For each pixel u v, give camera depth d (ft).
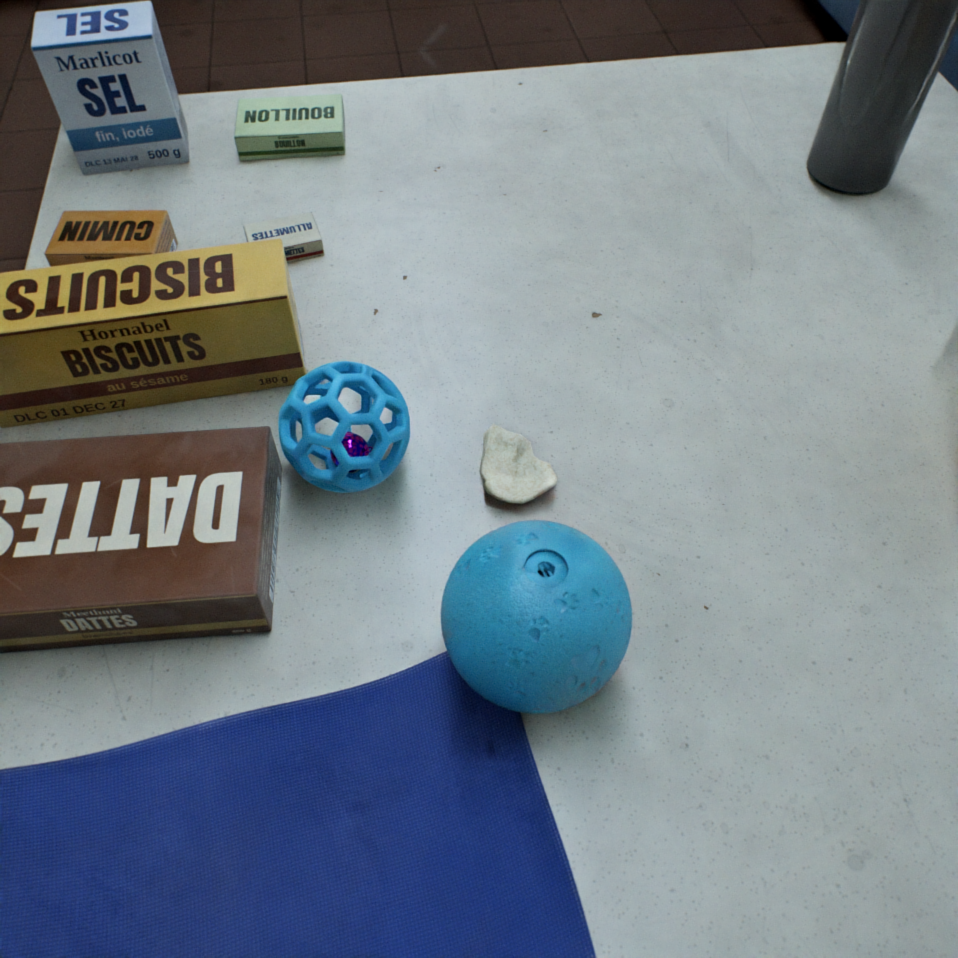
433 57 7.678
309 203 2.245
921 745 1.371
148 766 1.342
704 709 1.406
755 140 2.430
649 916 1.219
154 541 1.446
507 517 1.638
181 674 1.441
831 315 1.986
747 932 1.208
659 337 1.941
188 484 1.519
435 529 1.620
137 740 1.372
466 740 1.369
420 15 8.163
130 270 1.697
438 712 1.397
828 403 1.819
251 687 1.427
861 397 1.830
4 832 1.283
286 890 1.236
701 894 1.237
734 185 2.298
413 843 1.275
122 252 1.965
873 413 1.802
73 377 1.703
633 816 1.302
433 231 2.175
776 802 1.316
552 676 1.212
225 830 1.286
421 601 1.526
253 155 2.352
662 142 2.423
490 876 1.247
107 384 1.735
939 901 1.233
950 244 2.146
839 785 1.332
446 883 1.242
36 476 1.530
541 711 1.278
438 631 1.490
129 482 1.522
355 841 1.277
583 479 1.694
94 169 2.306
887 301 2.016
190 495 1.505
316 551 1.590
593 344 1.926
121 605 1.376
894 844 1.280
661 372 1.874
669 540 1.607
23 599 1.378
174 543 1.444
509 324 1.966
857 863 1.263
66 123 2.197
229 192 2.273
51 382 1.701
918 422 1.787
